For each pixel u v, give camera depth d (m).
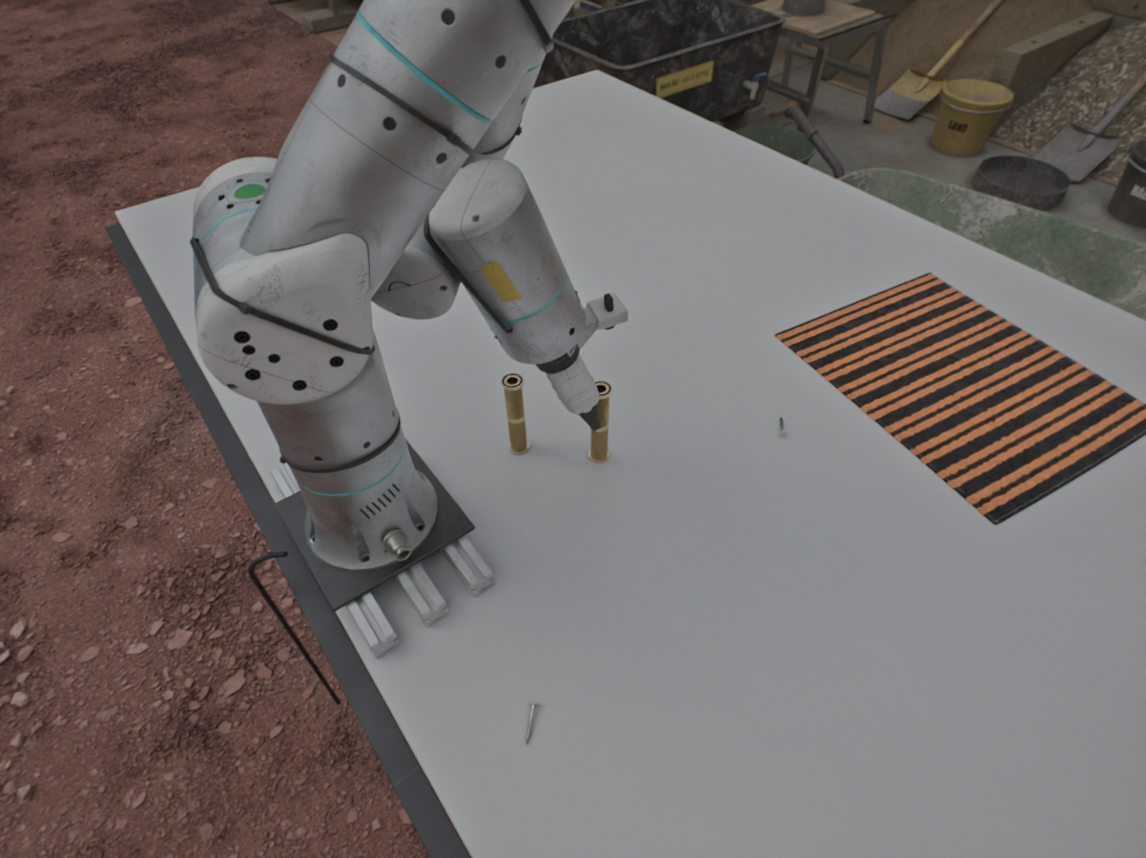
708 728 0.684
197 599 1.699
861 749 0.668
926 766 0.657
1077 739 0.672
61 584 1.729
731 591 0.790
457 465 0.928
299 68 4.254
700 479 0.906
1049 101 3.402
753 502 0.878
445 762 0.665
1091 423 0.964
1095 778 0.648
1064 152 3.206
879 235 1.317
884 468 0.915
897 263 1.250
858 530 0.846
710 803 0.637
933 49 3.789
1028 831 0.618
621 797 0.642
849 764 0.659
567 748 0.673
